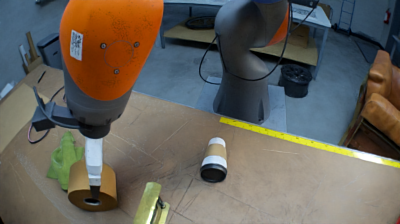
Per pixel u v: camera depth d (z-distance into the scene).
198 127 0.627
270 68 2.579
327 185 0.443
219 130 0.615
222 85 0.766
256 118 0.756
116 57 0.201
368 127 1.024
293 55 2.408
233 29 0.570
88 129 0.265
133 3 0.178
